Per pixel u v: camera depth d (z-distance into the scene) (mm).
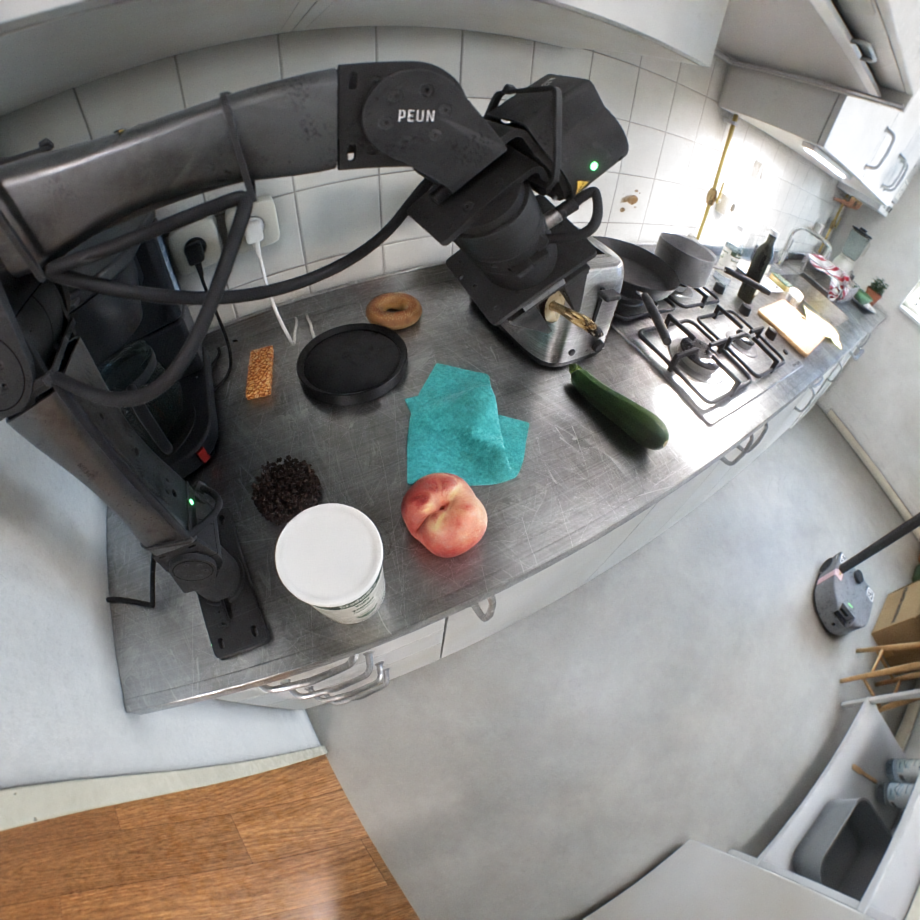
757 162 805
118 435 214
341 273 709
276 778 901
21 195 74
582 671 1164
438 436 566
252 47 304
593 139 166
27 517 270
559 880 703
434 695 1122
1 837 488
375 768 963
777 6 200
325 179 544
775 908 312
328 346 657
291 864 711
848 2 149
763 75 455
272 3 179
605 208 824
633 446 571
